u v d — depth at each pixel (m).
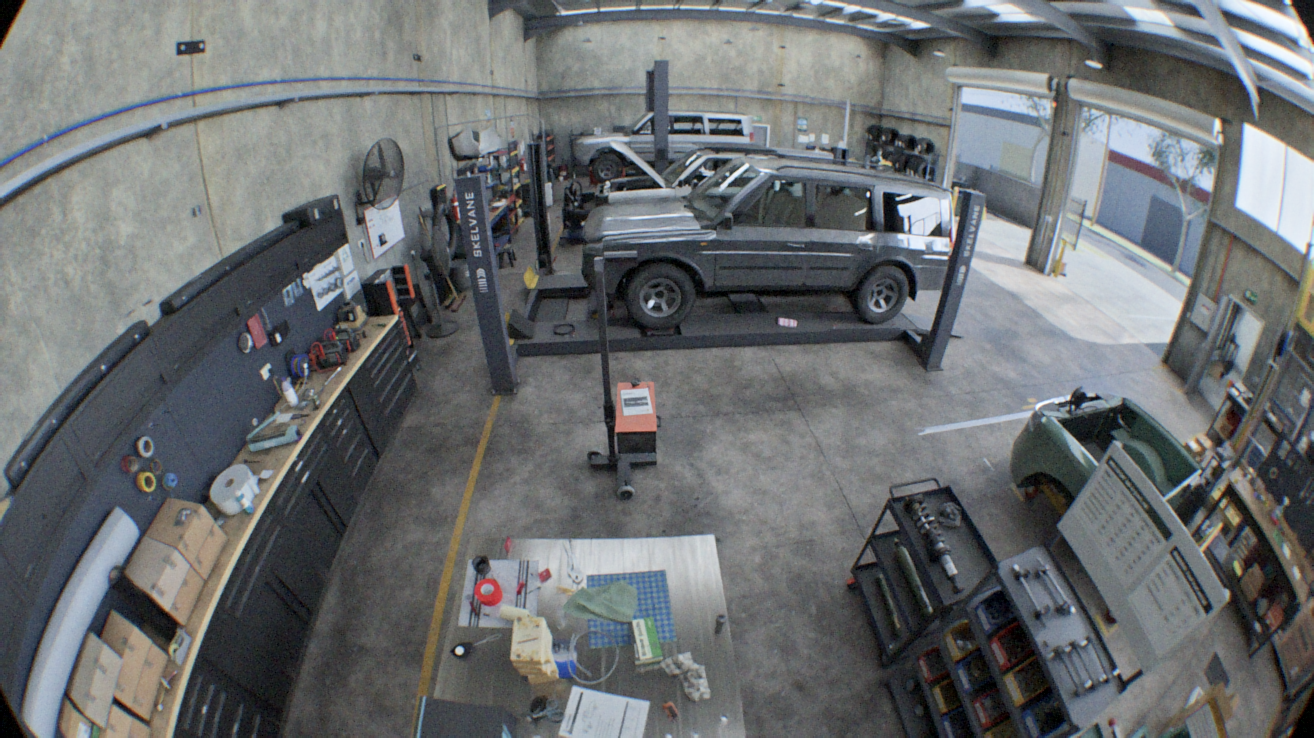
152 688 0.686
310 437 2.511
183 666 0.914
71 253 0.716
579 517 3.160
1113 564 0.922
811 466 3.574
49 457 0.510
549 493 3.350
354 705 1.741
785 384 4.579
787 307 6.160
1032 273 8.512
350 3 2.904
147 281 1.369
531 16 10.679
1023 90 7.641
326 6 2.541
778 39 13.484
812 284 5.009
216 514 1.740
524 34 11.098
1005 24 6.949
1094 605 1.972
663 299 5.077
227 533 1.654
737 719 1.294
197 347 1.703
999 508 2.980
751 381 4.629
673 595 1.771
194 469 1.733
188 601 1.177
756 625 2.420
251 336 2.417
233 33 1.549
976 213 3.766
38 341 0.522
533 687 1.392
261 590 1.716
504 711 1.177
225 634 1.303
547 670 1.364
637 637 1.535
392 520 3.005
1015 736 1.024
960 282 4.205
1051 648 0.944
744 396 4.411
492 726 1.118
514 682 1.401
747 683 2.101
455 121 6.631
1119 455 0.978
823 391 4.468
